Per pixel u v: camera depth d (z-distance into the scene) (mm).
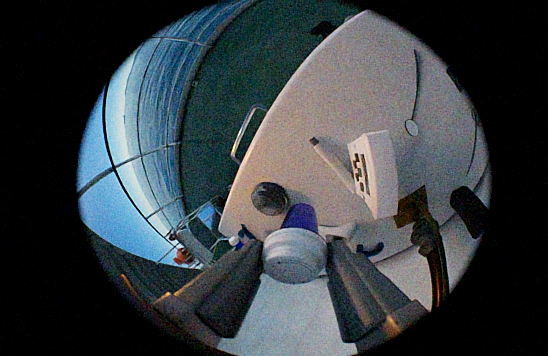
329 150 154
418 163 113
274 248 62
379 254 220
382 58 61
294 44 402
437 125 69
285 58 487
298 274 53
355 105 121
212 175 1279
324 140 161
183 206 2347
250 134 860
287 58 484
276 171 215
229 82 685
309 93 134
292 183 215
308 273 51
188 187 1755
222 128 923
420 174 117
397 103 92
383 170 74
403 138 112
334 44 75
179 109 919
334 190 192
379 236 197
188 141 1192
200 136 1070
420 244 81
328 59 96
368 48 59
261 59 525
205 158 1193
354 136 142
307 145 174
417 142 102
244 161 234
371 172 79
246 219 330
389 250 203
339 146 157
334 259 50
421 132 92
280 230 70
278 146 191
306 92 135
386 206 77
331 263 58
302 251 55
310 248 57
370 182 92
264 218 295
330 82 116
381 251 213
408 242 171
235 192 288
